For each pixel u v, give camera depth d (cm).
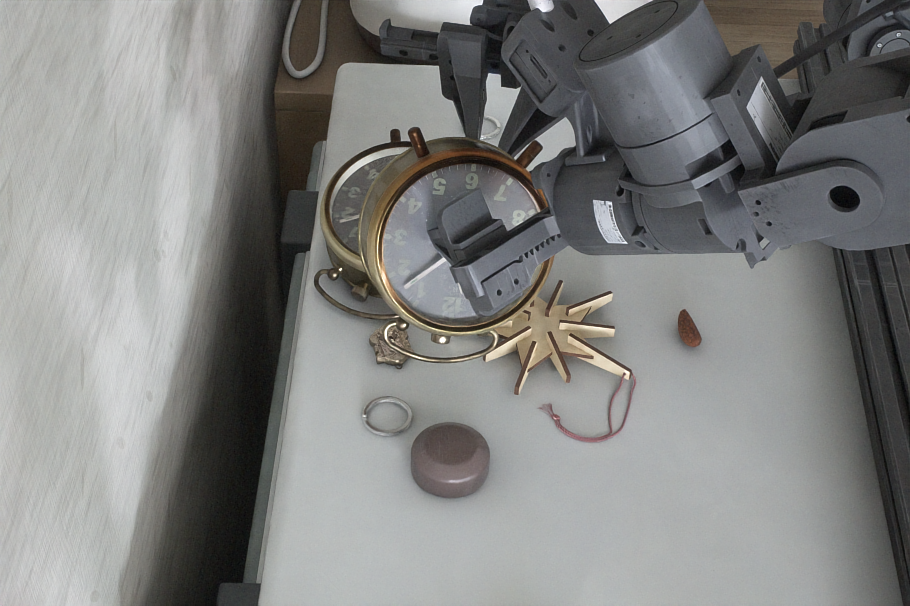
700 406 82.2
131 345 72.8
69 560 61.7
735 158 55.0
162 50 78.2
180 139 84.5
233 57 104.6
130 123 70.8
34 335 55.1
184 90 85.2
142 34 72.9
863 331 83.9
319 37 128.8
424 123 104.3
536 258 65.0
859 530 75.3
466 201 64.2
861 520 75.8
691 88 53.7
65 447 60.4
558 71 60.0
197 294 92.4
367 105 105.9
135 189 72.5
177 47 82.5
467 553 73.1
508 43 61.5
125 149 69.9
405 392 82.2
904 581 71.4
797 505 76.5
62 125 58.1
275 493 76.5
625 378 83.1
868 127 50.0
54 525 59.0
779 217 53.6
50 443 58.0
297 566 72.0
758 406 82.3
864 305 85.3
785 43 285.4
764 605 71.2
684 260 92.8
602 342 86.2
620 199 60.1
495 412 81.2
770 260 93.1
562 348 84.2
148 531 79.0
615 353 85.5
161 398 81.4
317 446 78.6
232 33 103.7
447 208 63.5
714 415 81.6
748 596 71.6
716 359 85.4
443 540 73.7
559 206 63.8
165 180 80.3
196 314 92.3
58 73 57.2
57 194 57.7
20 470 53.9
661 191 56.2
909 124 49.1
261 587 71.6
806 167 52.4
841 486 77.7
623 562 73.0
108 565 69.3
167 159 80.7
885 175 50.9
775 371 84.7
